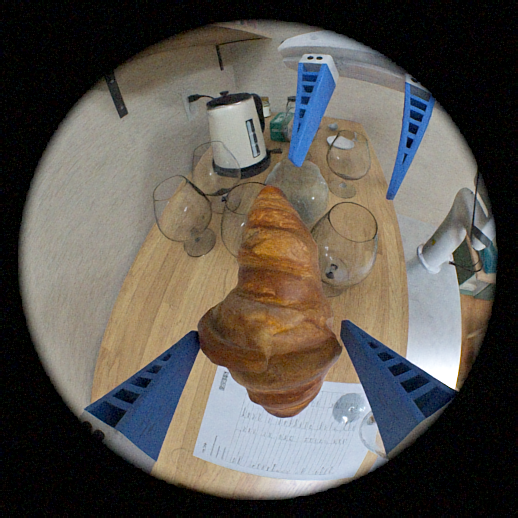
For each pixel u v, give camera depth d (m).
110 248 0.355
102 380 0.270
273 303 0.083
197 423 0.235
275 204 0.102
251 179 0.508
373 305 0.307
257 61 0.561
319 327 0.082
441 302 0.419
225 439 0.218
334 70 0.073
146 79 0.267
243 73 0.634
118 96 0.222
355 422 0.208
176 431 0.225
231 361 0.070
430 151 0.637
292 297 0.084
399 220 0.593
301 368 0.072
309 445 0.200
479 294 0.822
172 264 0.398
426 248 0.476
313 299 0.088
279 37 0.411
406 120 0.053
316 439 0.204
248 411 0.245
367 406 0.219
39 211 0.155
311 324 0.079
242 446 0.210
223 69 0.541
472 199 0.238
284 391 0.080
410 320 0.420
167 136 0.441
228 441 0.216
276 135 0.593
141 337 0.321
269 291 0.084
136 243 0.438
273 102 0.764
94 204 0.287
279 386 0.074
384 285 0.322
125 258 0.407
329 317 0.090
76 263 0.265
